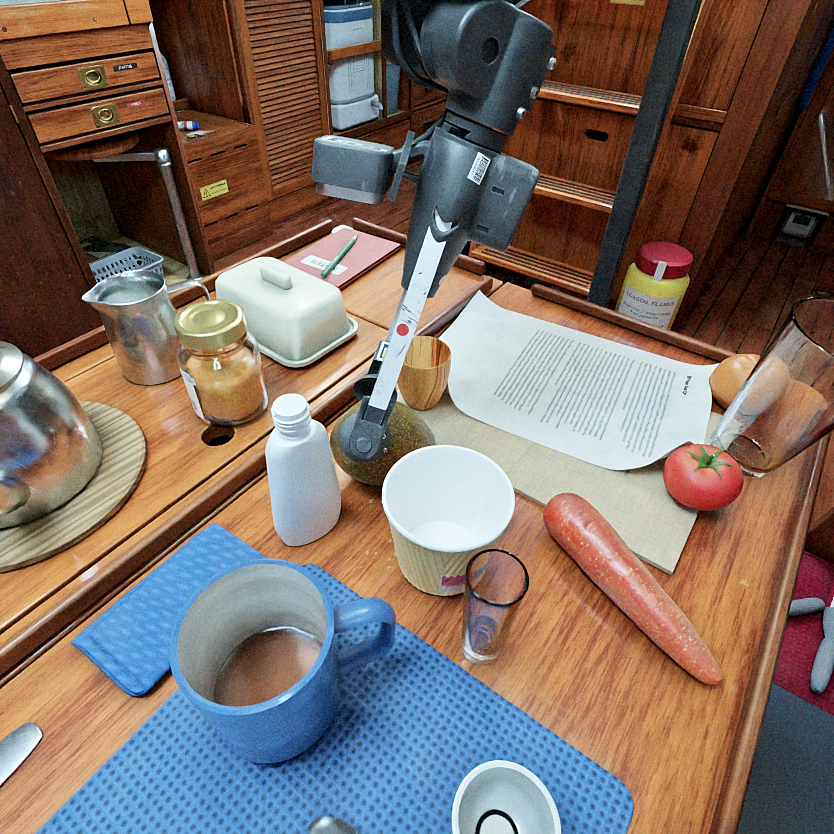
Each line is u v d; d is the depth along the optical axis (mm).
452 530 430
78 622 379
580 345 630
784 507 464
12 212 1381
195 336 451
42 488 415
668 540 431
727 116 1529
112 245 2048
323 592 290
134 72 1473
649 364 607
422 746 323
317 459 373
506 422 527
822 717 596
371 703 340
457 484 413
